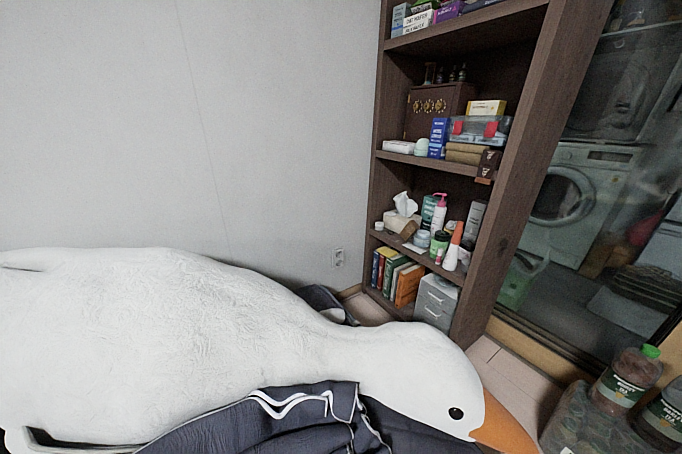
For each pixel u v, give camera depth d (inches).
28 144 20.49
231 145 29.31
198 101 25.93
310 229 40.87
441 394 18.51
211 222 31.31
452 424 18.70
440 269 34.92
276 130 31.67
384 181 44.26
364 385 22.18
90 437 15.86
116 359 15.90
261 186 33.30
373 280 51.89
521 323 41.37
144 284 18.78
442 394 18.48
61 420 15.09
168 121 25.13
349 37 32.59
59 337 15.63
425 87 36.17
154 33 22.25
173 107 24.94
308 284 45.40
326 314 32.22
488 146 26.98
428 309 39.31
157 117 24.52
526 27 24.69
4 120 19.35
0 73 18.46
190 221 29.85
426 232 40.15
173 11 22.42
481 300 35.75
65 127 21.30
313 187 38.13
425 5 28.75
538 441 29.89
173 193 27.74
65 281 17.96
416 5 29.35
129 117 23.37
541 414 32.67
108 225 25.49
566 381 35.70
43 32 18.87
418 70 39.19
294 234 39.39
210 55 25.08
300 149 34.54
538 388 35.85
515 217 30.69
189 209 29.29
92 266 19.51
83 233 24.60
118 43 21.25
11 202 21.14
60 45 19.55
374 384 21.58
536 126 24.16
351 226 46.18
